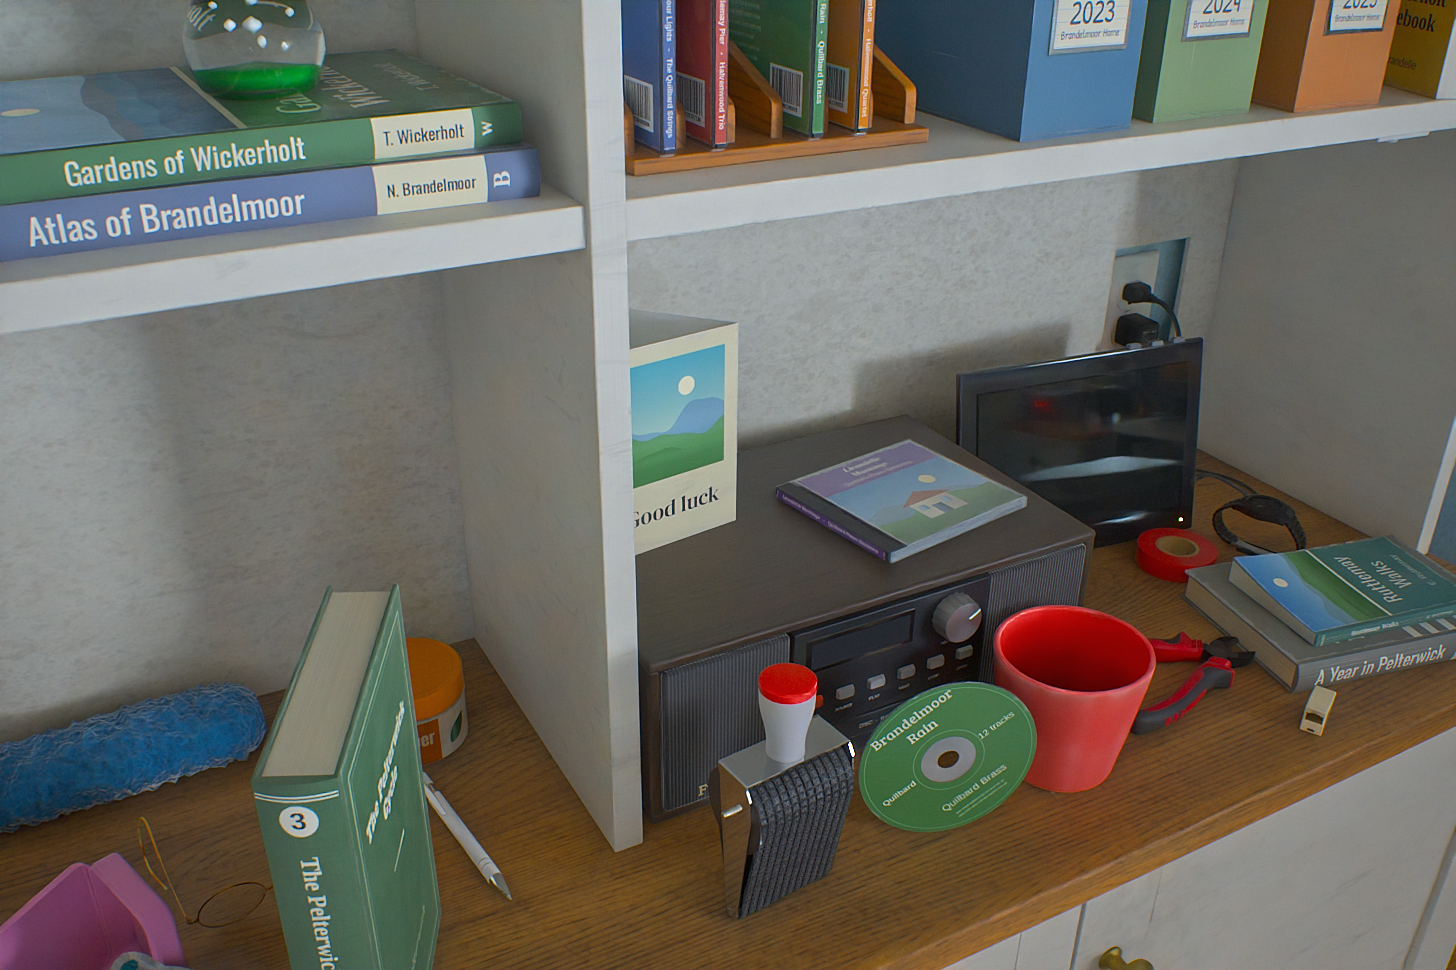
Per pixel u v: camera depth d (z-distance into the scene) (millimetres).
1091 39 763
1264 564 1067
